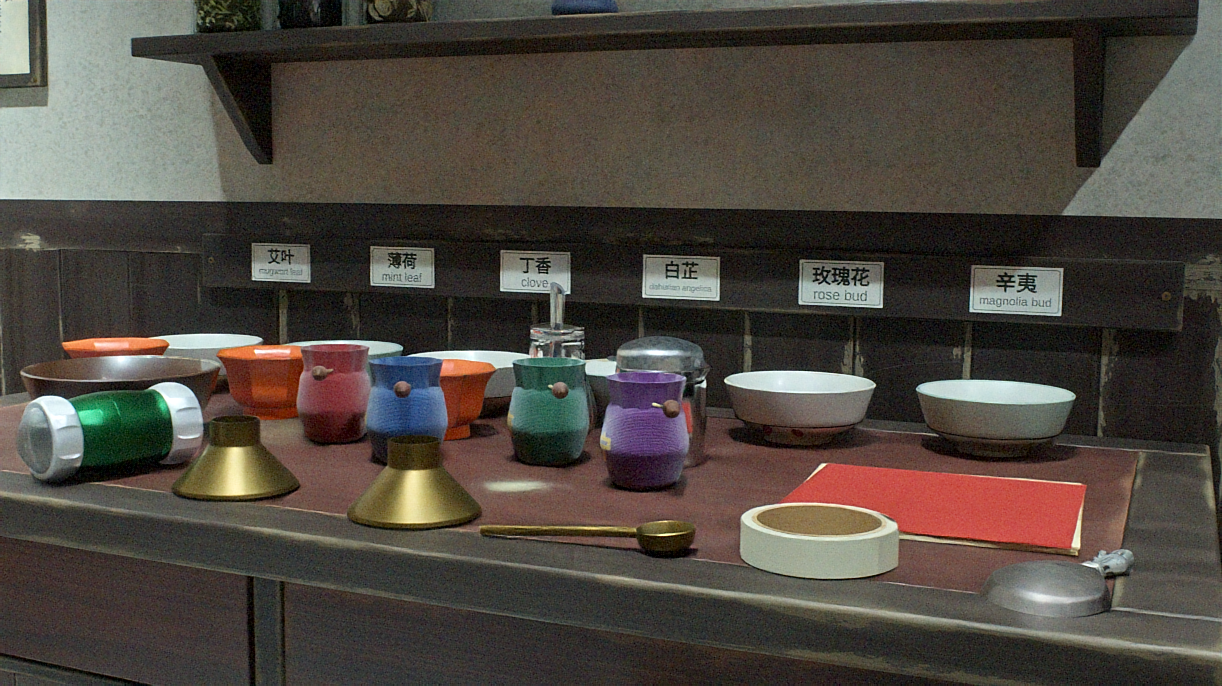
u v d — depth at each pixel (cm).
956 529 87.4
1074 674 67.7
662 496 98.6
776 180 137.0
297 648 89.3
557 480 103.7
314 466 107.7
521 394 108.5
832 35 125.9
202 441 117.7
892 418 134.8
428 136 152.6
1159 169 122.5
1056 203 126.5
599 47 139.2
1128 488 102.7
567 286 146.0
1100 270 124.3
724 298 139.1
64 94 173.5
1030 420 110.8
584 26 129.6
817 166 135.2
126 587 94.9
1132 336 125.0
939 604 72.8
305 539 86.0
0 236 180.5
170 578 93.1
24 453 98.1
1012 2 113.8
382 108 154.6
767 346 139.2
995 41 127.2
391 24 138.1
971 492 98.4
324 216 159.2
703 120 139.5
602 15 128.8
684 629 76.0
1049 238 127.0
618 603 77.5
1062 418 112.8
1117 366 125.8
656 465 99.2
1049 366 128.2
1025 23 114.5
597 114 144.1
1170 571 79.4
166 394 105.1
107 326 174.4
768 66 136.2
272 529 87.3
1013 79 126.9
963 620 70.1
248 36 145.3
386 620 86.2
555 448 108.1
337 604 87.6
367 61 154.8
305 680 89.3
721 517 92.4
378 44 139.0
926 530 87.1
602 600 77.9
